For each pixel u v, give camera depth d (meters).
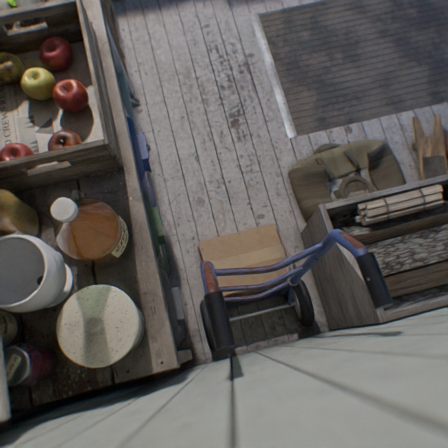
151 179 1.943
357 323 1.387
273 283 1.205
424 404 0.228
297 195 1.877
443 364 0.331
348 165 1.959
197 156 1.973
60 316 0.817
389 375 0.345
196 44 2.124
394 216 1.498
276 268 0.933
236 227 1.891
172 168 1.957
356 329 1.295
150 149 1.976
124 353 0.802
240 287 1.200
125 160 1.019
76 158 0.909
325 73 2.084
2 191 0.856
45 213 0.984
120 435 0.401
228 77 2.079
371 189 1.911
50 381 0.892
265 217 1.902
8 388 0.888
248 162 1.967
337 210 1.551
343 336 1.093
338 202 1.503
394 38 2.138
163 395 0.730
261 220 1.898
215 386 0.639
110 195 0.996
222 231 1.884
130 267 0.954
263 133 2.005
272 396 0.397
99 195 0.996
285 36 2.138
